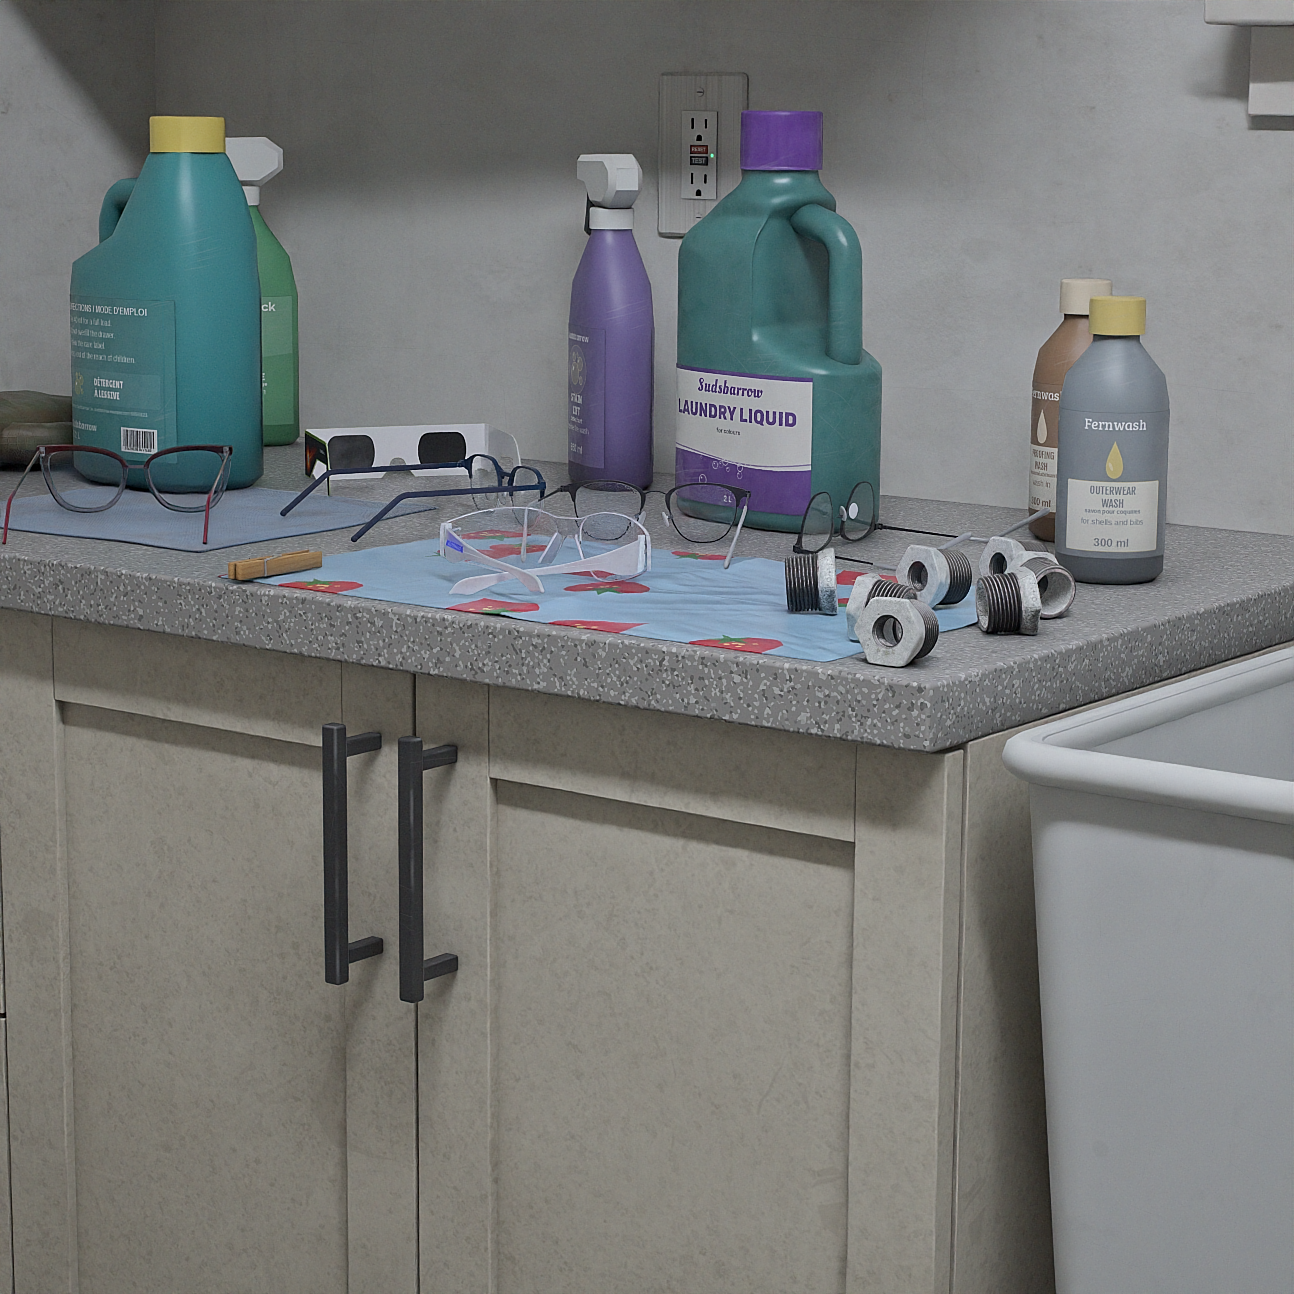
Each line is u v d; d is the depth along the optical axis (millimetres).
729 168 2392
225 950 2002
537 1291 1879
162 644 1986
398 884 1891
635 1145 1816
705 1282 1799
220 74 2708
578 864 1812
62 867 2080
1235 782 1532
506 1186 1883
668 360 2458
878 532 2154
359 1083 1934
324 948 1877
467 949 1864
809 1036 1729
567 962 1828
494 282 2554
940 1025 1666
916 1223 1692
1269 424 2154
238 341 2310
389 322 2630
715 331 2167
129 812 2039
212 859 1997
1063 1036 1631
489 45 2523
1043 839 1617
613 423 2341
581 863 1811
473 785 1842
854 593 1712
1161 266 2187
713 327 2169
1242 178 2140
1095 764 1576
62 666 2046
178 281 2283
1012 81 2238
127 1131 2084
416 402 2624
